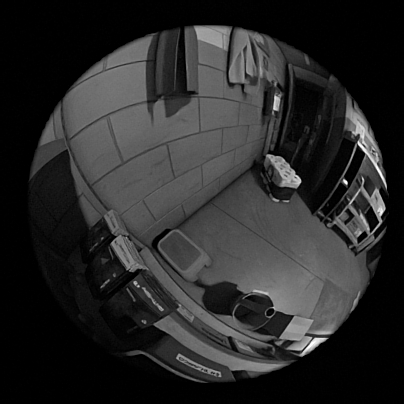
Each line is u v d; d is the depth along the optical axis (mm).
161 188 534
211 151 660
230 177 1067
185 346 95
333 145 601
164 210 633
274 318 313
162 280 488
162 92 195
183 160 542
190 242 547
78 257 194
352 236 429
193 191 751
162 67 121
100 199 285
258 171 1332
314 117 1794
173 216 728
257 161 1474
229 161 888
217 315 423
